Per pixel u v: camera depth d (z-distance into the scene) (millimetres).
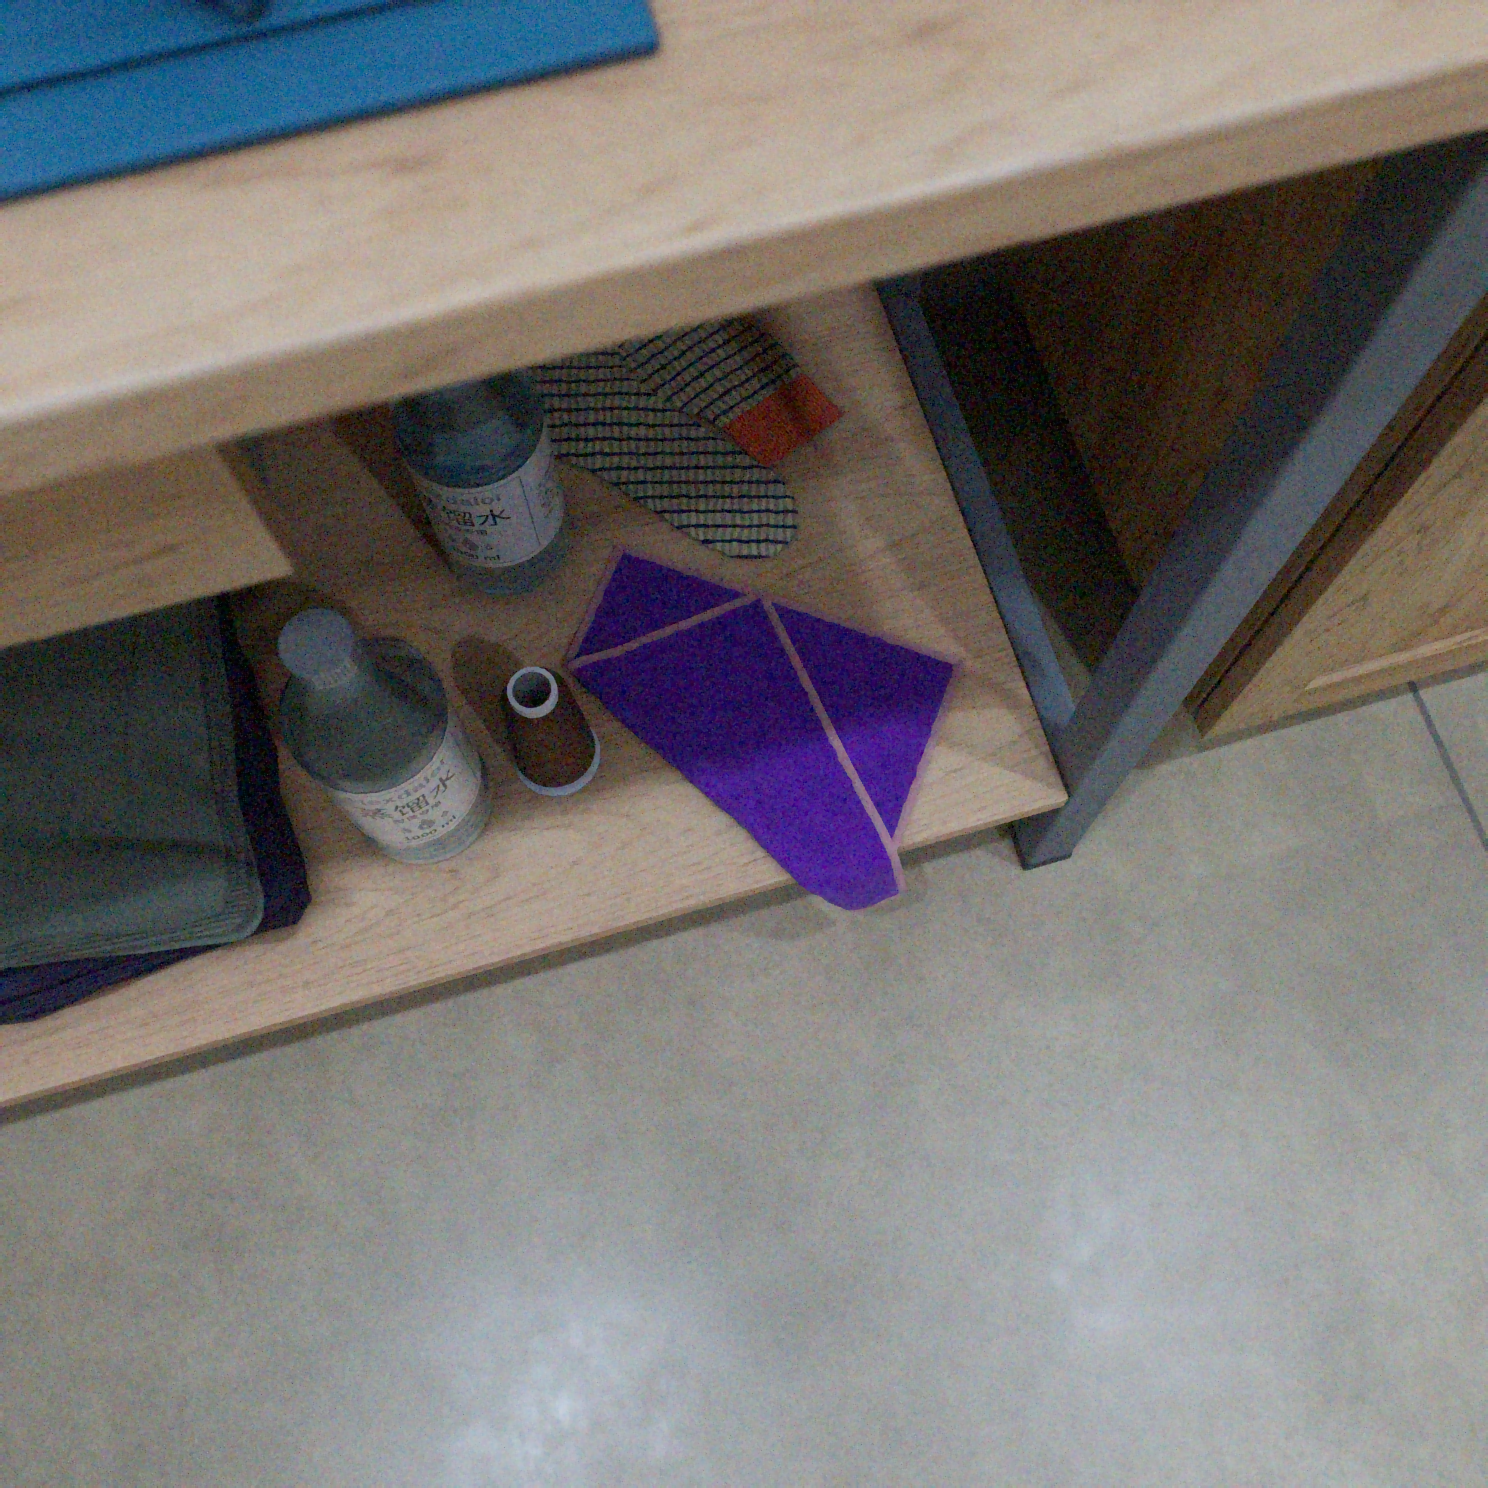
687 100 291
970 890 1107
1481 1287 1013
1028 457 1229
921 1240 1025
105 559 391
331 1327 1008
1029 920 1099
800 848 926
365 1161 1044
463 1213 1032
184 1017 899
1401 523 745
